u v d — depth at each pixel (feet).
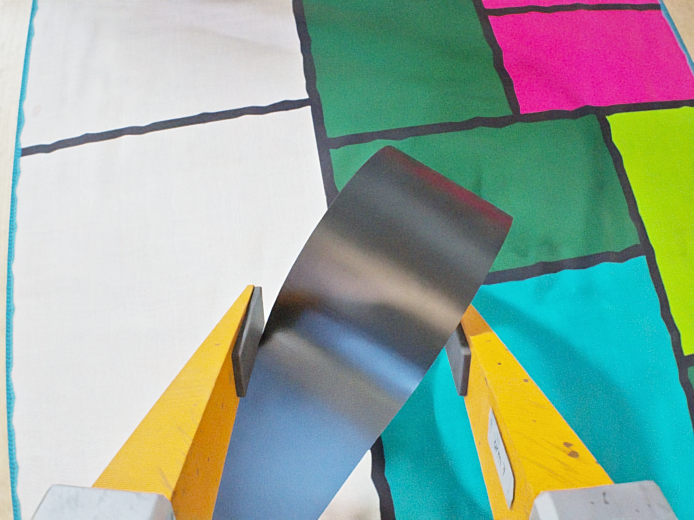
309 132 0.660
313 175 0.641
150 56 0.697
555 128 0.671
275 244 0.611
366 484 0.528
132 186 0.632
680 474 0.530
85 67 0.691
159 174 0.638
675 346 0.579
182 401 0.300
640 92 0.696
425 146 0.657
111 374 0.558
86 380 0.555
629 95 0.693
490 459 0.308
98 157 0.645
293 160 0.647
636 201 0.640
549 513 0.208
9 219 0.615
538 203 0.635
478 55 0.706
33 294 0.585
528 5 0.741
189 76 0.686
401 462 0.536
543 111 0.679
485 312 0.590
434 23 0.723
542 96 0.687
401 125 0.666
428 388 0.562
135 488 0.233
